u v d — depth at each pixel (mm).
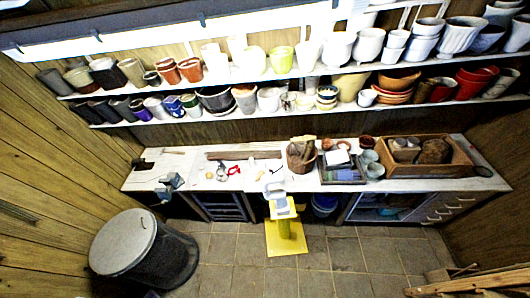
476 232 1633
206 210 2200
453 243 1866
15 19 656
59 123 1395
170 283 2090
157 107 1382
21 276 1168
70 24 615
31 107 1243
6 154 1125
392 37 943
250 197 2651
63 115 1422
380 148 1601
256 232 2323
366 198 1760
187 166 1955
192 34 598
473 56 974
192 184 1789
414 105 1214
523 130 1285
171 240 1782
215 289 1994
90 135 1614
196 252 2191
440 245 1973
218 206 2228
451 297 1306
